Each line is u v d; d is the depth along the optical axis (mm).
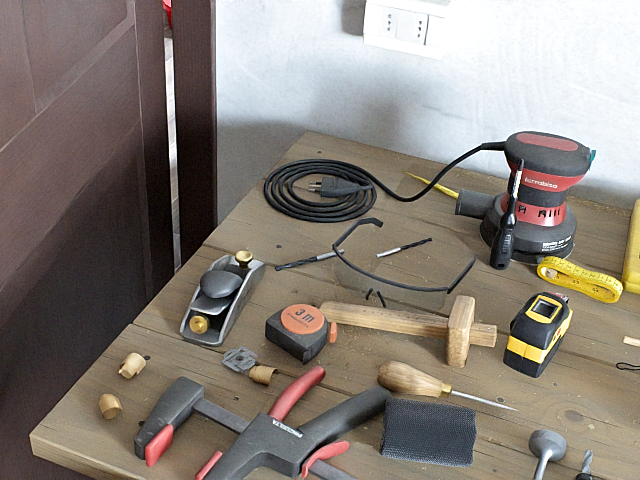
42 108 1048
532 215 1109
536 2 1179
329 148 1337
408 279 1081
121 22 1252
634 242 1124
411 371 907
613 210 1242
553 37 1195
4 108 957
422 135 1351
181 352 951
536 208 1104
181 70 1437
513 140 1095
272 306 1023
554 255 1122
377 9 1231
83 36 1130
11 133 982
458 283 1081
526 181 1088
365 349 973
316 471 811
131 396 893
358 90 1352
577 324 1030
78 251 1226
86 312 1292
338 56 1333
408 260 1114
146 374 920
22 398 1126
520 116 1273
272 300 1032
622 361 982
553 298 958
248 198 1209
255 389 912
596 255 1148
